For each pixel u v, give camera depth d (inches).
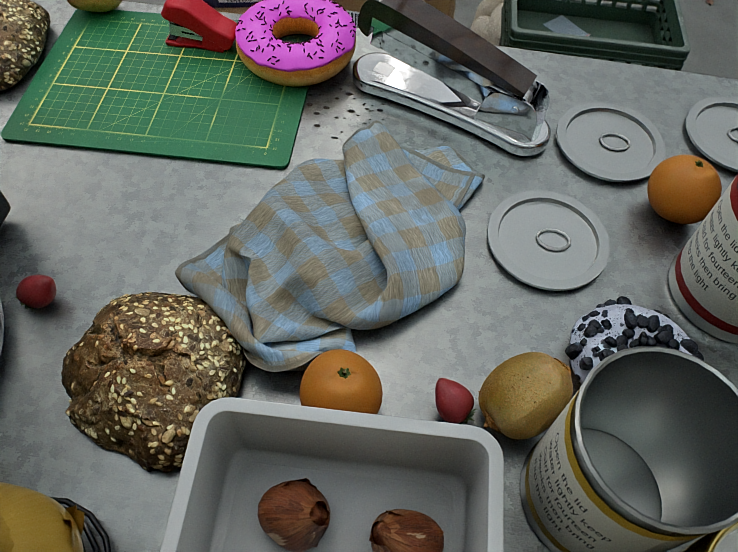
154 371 14.42
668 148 20.66
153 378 14.41
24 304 16.67
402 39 19.59
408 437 13.19
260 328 15.61
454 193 19.04
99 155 19.97
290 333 15.83
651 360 12.08
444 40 18.76
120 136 20.25
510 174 19.89
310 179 19.00
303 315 16.60
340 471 14.67
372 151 19.31
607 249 18.11
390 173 19.03
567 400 14.33
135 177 19.51
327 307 16.09
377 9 19.18
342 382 13.94
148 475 14.69
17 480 14.54
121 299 15.84
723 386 11.60
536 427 14.15
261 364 15.18
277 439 14.10
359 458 14.45
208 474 13.24
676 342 15.32
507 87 18.85
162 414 14.28
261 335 15.56
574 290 17.65
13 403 15.54
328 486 14.50
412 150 19.85
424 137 20.66
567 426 11.66
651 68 22.80
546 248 18.18
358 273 16.59
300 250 16.47
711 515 11.44
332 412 13.15
